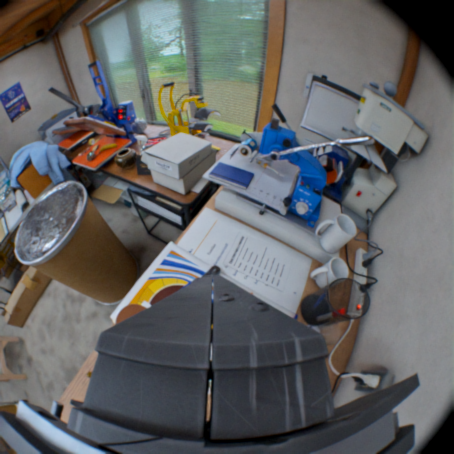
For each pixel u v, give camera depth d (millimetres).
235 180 550
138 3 408
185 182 854
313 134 705
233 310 51
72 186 889
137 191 1193
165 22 574
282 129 428
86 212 799
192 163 826
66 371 1057
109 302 1352
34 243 671
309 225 531
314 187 465
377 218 529
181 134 904
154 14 513
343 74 414
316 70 499
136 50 858
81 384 368
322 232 534
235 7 359
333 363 361
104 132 1080
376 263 453
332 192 615
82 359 1134
